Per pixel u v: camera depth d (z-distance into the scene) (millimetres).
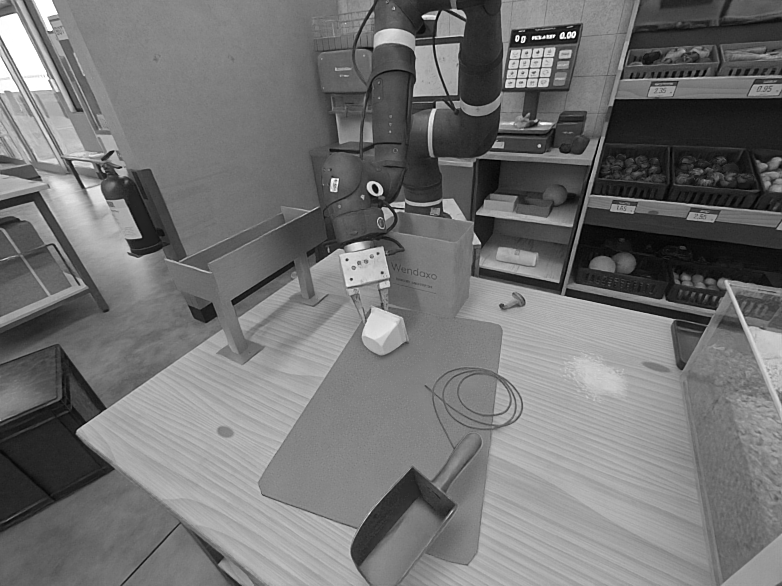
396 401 602
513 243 2737
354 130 2720
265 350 736
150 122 1721
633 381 618
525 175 2570
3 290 2015
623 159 2028
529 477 487
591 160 1812
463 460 457
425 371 657
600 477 482
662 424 545
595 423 552
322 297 888
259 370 687
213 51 1908
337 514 455
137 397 645
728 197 1616
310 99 2594
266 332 786
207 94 1931
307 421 577
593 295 2180
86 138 5251
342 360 692
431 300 786
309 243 762
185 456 541
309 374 672
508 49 2062
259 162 2327
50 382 1278
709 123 1968
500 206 2291
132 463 535
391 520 437
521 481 483
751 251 2162
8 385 1276
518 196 2526
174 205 1910
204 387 658
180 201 1933
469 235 755
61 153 5982
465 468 498
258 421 588
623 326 742
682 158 1904
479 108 900
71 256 2176
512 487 477
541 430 547
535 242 2732
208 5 1833
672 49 1850
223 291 597
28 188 1915
